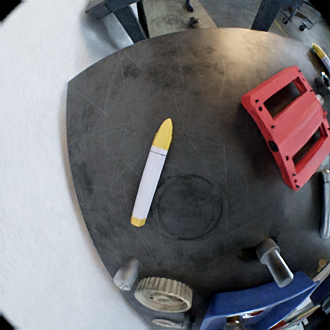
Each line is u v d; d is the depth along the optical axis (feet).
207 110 0.373
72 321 0.259
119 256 0.546
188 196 0.424
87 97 0.462
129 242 0.512
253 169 0.364
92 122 0.470
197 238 0.438
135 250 0.513
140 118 0.423
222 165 0.387
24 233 0.308
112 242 0.538
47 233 0.444
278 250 0.303
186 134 0.398
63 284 0.389
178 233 0.452
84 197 0.535
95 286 0.610
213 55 0.331
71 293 0.400
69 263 0.507
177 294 0.407
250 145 0.356
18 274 0.173
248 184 0.374
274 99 0.306
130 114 0.429
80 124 0.487
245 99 0.304
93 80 0.446
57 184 0.593
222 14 2.148
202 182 0.408
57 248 0.472
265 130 0.296
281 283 0.175
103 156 0.476
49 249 0.418
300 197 0.321
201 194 0.414
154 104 0.406
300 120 0.238
